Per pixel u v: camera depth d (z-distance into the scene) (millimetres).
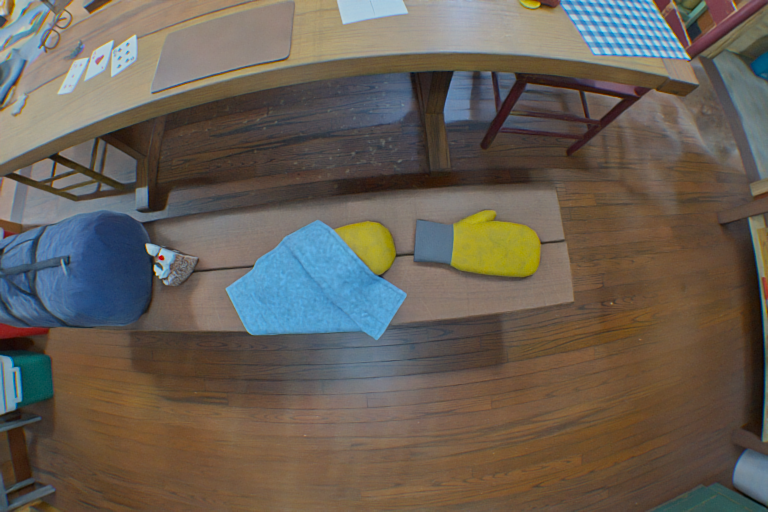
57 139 378
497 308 613
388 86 1200
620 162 1127
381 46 367
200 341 1058
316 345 1049
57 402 1016
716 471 869
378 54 365
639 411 959
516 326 1039
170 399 1022
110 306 484
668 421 940
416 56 371
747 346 963
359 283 601
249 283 630
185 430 1001
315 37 374
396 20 375
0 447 824
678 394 957
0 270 410
